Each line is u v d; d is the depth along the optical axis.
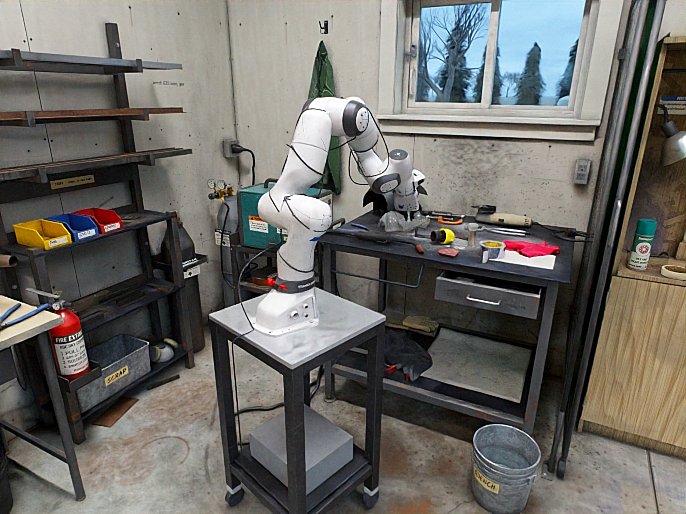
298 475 1.319
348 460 1.616
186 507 1.697
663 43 1.538
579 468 1.887
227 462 1.630
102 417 2.157
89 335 2.268
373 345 1.464
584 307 1.610
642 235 1.760
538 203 2.271
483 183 2.364
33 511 1.676
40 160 1.931
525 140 2.213
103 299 2.194
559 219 2.249
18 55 1.550
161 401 2.280
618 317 1.850
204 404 2.260
